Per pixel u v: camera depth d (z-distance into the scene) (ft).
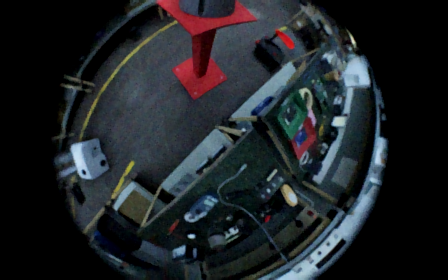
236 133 1.508
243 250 1.429
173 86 2.946
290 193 1.187
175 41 2.541
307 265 0.325
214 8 0.559
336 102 1.462
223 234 1.150
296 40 3.441
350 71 1.687
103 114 2.426
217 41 2.858
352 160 0.988
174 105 3.087
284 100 1.165
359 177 0.711
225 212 1.318
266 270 0.505
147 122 2.980
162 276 1.336
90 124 2.278
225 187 1.215
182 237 1.278
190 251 1.251
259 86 3.563
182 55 2.751
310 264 0.312
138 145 3.037
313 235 0.519
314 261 0.310
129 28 1.596
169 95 2.980
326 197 1.045
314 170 1.366
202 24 0.701
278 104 1.154
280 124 1.119
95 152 2.224
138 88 2.656
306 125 1.337
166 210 1.113
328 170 1.292
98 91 2.144
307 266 0.315
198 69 2.398
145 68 2.550
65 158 1.129
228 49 3.016
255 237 1.554
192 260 1.170
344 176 1.008
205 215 1.255
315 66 1.211
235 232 1.261
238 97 3.483
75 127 1.962
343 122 1.273
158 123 3.078
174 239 1.268
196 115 3.310
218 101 3.369
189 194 1.132
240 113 2.902
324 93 1.302
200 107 3.285
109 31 1.037
